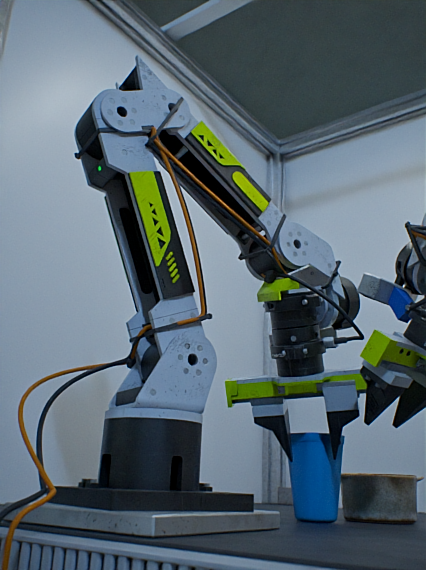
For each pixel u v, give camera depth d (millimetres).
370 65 2237
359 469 1230
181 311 573
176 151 686
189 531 442
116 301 1030
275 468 1301
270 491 1302
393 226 1347
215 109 1401
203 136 642
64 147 991
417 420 1189
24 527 473
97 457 939
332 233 1440
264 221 665
